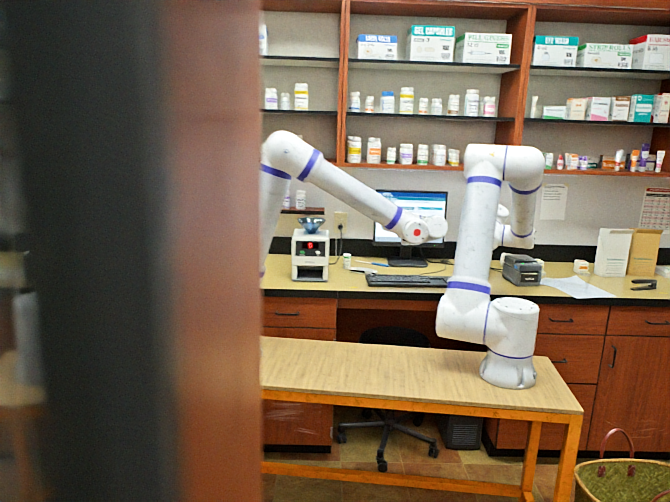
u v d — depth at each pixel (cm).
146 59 16.7
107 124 17.1
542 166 194.3
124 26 16.4
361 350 212.7
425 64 247.2
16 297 18.3
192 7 24.9
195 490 27.9
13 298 18.3
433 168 257.0
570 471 178.0
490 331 185.1
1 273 38.0
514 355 183.9
